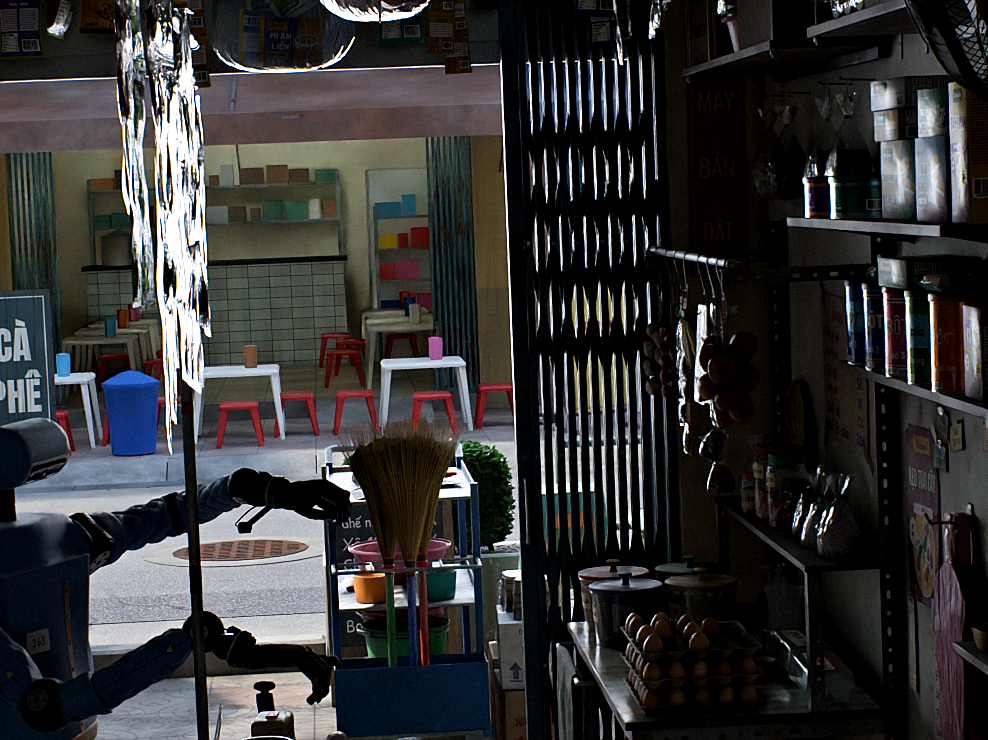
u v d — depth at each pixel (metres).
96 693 4.121
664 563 6.377
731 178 6.267
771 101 6.151
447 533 8.998
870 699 5.070
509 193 6.276
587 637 5.883
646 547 6.371
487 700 7.588
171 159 2.774
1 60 6.309
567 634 6.371
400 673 7.561
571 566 6.383
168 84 2.807
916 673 4.878
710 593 5.728
